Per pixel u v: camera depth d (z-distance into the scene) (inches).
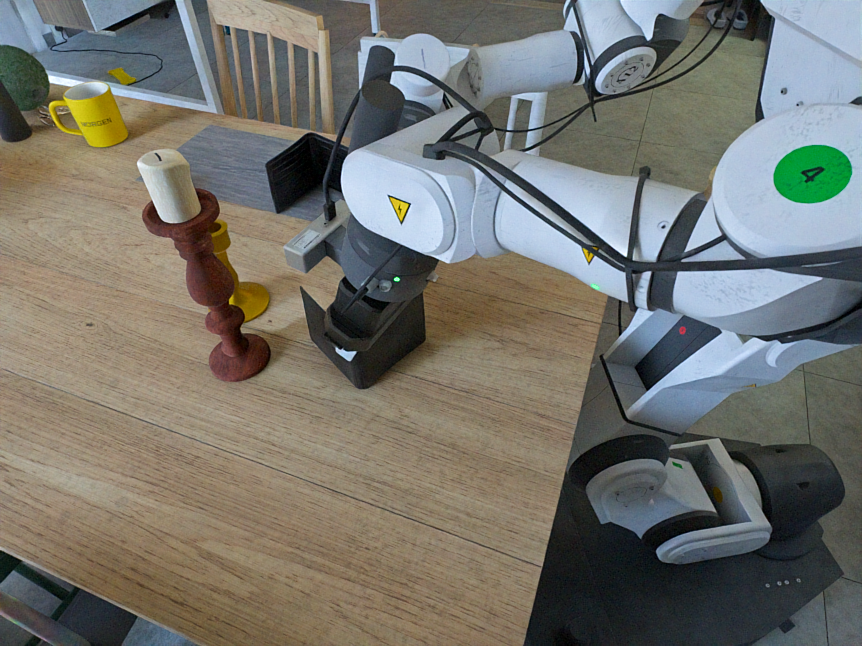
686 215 11.75
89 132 41.99
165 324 29.92
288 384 27.02
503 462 23.97
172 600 20.32
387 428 25.23
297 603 20.19
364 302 20.61
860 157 9.35
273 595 20.39
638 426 29.02
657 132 103.15
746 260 9.38
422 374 27.33
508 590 20.39
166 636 28.91
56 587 41.28
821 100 18.06
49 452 24.63
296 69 125.08
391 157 14.86
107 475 23.81
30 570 42.17
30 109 46.96
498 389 26.64
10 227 36.11
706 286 11.29
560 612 39.44
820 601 47.47
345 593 20.40
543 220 12.99
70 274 32.88
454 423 25.36
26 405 26.39
